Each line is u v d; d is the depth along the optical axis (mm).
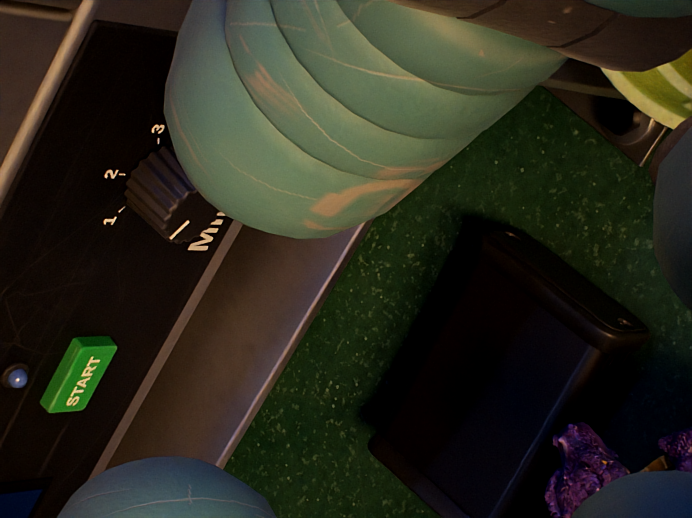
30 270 380
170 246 410
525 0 74
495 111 83
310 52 81
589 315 481
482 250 504
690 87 416
